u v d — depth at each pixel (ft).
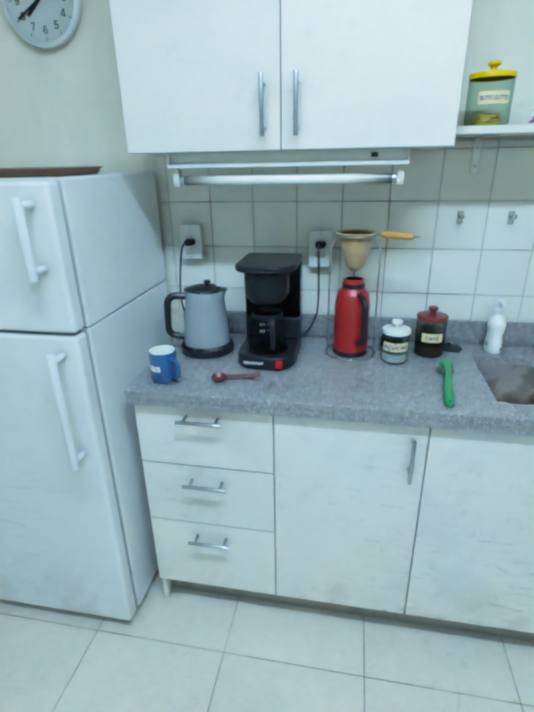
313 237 5.023
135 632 5.170
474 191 4.666
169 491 4.811
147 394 4.294
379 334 5.387
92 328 4.042
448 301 5.140
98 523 4.619
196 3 3.541
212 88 3.751
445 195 4.729
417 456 4.105
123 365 4.634
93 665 4.839
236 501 4.696
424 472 4.186
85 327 4.020
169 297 4.899
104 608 5.134
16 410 4.235
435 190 4.728
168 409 4.405
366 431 4.101
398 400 4.045
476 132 3.812
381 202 4.868
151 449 4.635
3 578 5.260
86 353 3.970
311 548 4.757
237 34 3.571
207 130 3.883
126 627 5.228
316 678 4.676
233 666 4.802
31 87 5.087
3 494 4.710
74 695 4.570
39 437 4.313
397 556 4.589
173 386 4.380
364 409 3.939
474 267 4.950
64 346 3.860
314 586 4.960
